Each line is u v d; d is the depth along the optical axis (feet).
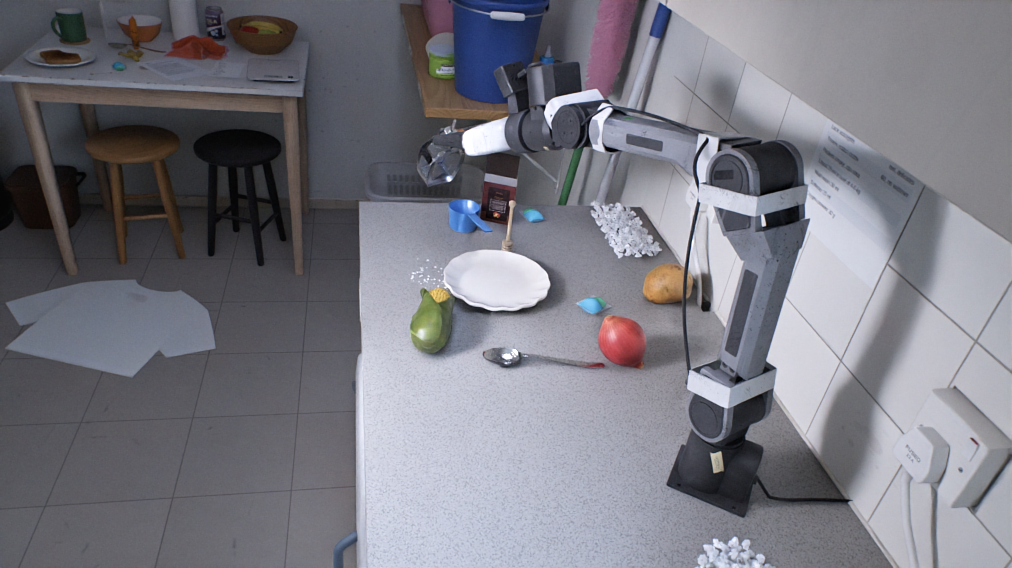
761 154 2.416
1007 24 1.165
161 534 5.969
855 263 3.015
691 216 4.161
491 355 3.579
